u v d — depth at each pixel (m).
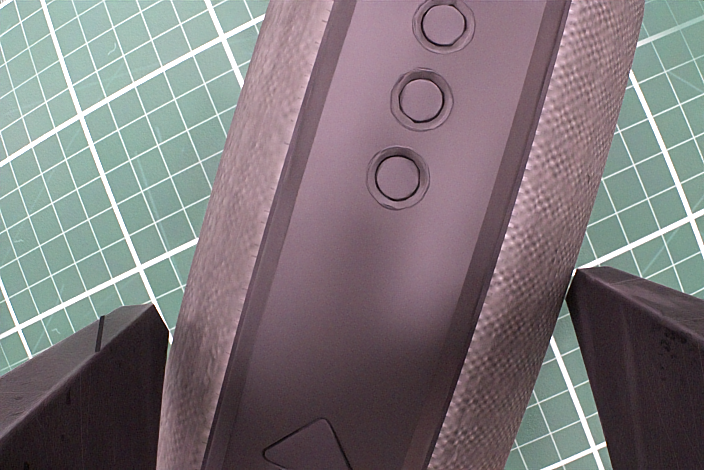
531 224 0.098
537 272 0.101
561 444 0.168
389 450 0.096
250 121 0.106
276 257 0.097
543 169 0.097
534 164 0.096
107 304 0.179
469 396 0.099
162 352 0.112
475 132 0.091
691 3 0.159
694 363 0.070
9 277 0.182
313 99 0.097
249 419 0.098
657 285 0.095
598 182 0.113
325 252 0.094
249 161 0.104
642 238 0.163
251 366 0.098
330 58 0.095
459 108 0.091
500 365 0.102
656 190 0.162
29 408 0.063
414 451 0.097
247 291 0.101
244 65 0.171
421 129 0.091
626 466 0.091
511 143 0.093
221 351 0.102
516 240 0.097
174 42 0.173
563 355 0.167
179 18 0.173
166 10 0.173
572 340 0.166
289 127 0.099
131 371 0.095
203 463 0.103
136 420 0.094
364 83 0.093
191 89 0.173
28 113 0.179
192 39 0.173
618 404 0.094
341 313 0.093
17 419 0.060
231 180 0.108
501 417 0.106
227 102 0.172
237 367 0.100
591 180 0.107
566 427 0.168
